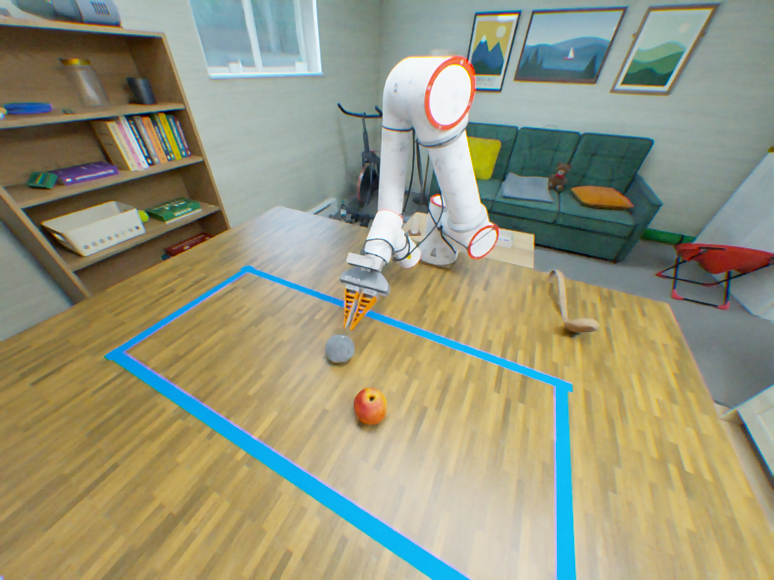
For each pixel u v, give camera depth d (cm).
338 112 289.6
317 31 233.7
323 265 102.7
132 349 71.6
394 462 52.2
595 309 86.4
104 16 110.3
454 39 286.8
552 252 274.8
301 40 240.4
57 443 53.9
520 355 72.1
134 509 46.2
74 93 121.8
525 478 50.6
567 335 77.8
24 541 42.9
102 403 60.2
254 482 49.4
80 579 39.9
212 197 168.2
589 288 94.6
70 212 131.8
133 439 54.6
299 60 231.6
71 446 53.5
